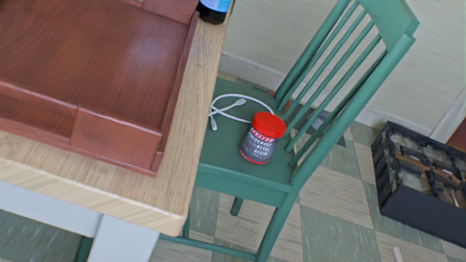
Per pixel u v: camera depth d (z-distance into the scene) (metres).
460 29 2.321
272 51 2.448
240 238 1.621
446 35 2.341
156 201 0.524
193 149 0.618
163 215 0.518
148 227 0.528
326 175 2.096
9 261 1.264
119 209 0.518
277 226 1.206
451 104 2.525
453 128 2.583
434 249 1.953
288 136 1.306
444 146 2.364
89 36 0.733
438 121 2.584
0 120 0.518
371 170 2.260
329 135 1.066
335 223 1.861
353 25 1.202
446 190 2.067
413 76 2.462
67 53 0.675
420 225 2.005
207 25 0.938
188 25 0.887
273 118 1.150
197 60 0.811
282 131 1.119
